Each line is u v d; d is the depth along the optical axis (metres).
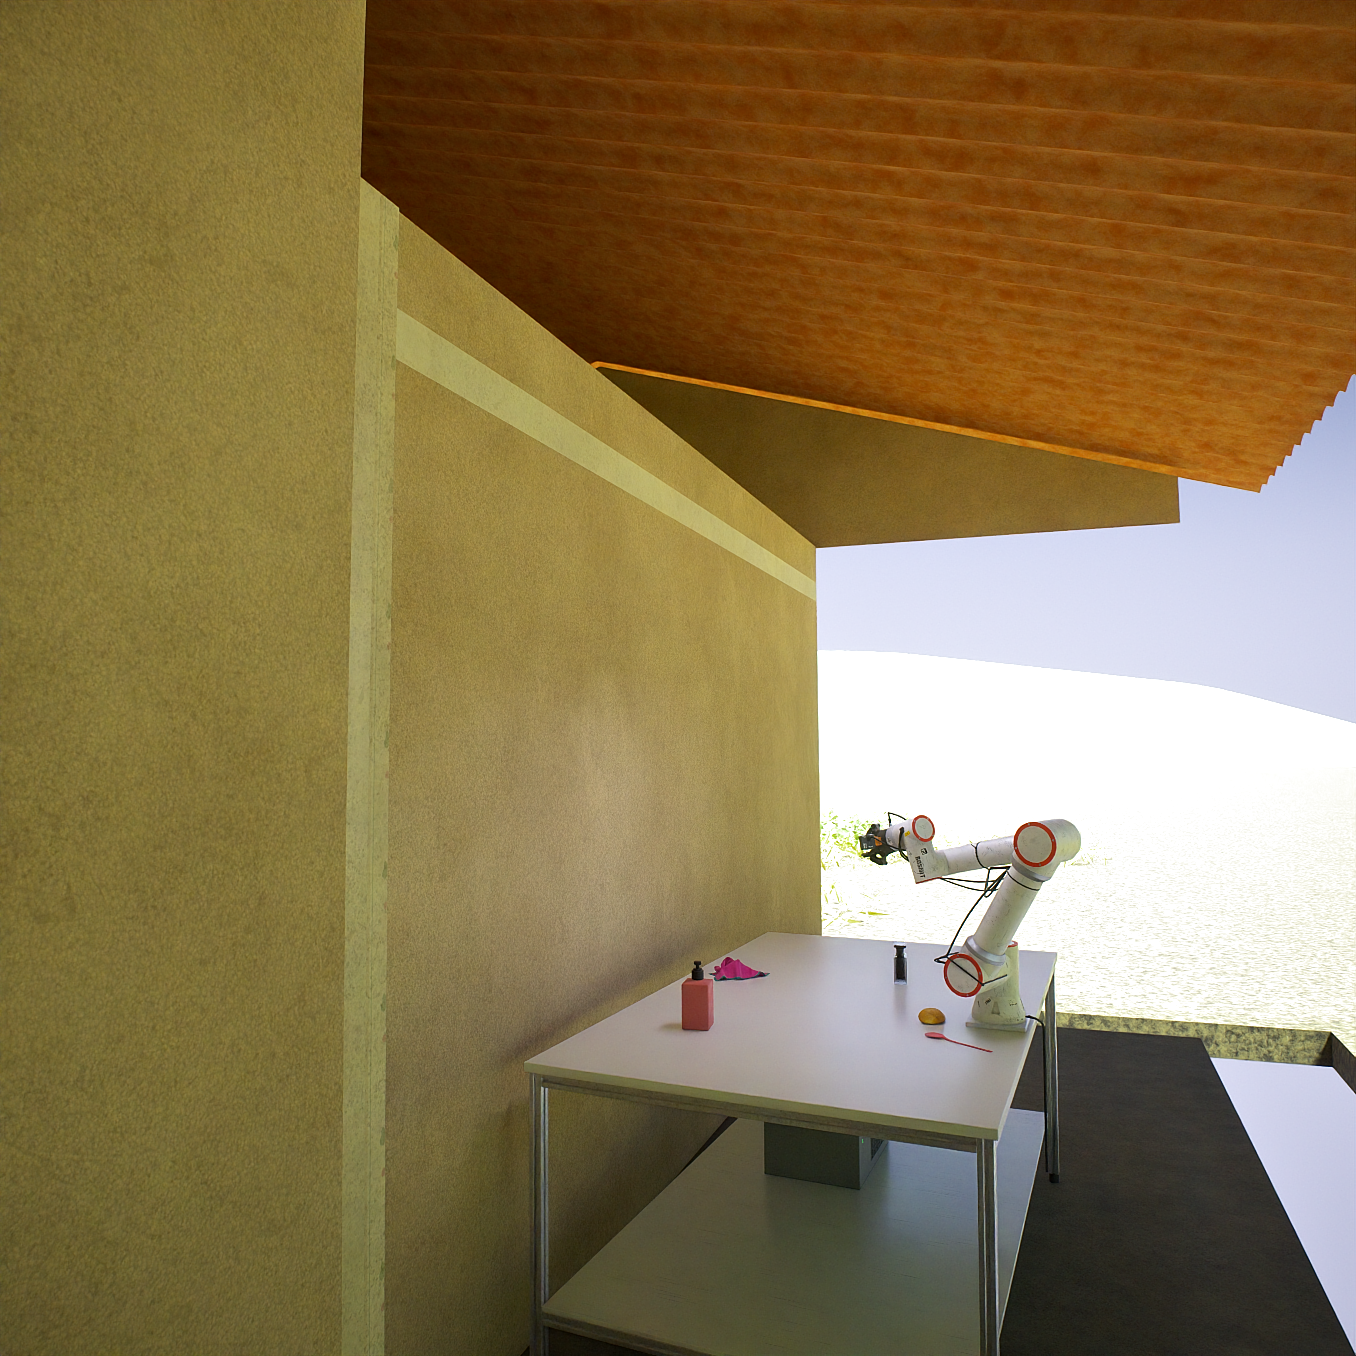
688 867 4.018
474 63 3.389
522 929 2.756
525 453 2.858
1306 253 3.143
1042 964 3.603
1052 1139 3.733
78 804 1.063
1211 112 2.575
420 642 2.351
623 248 4.731
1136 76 2.554
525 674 2.819
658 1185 3.615
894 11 2.569
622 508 3.504
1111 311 3.944
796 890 5.673
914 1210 2.996
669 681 3.883
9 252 1.005
